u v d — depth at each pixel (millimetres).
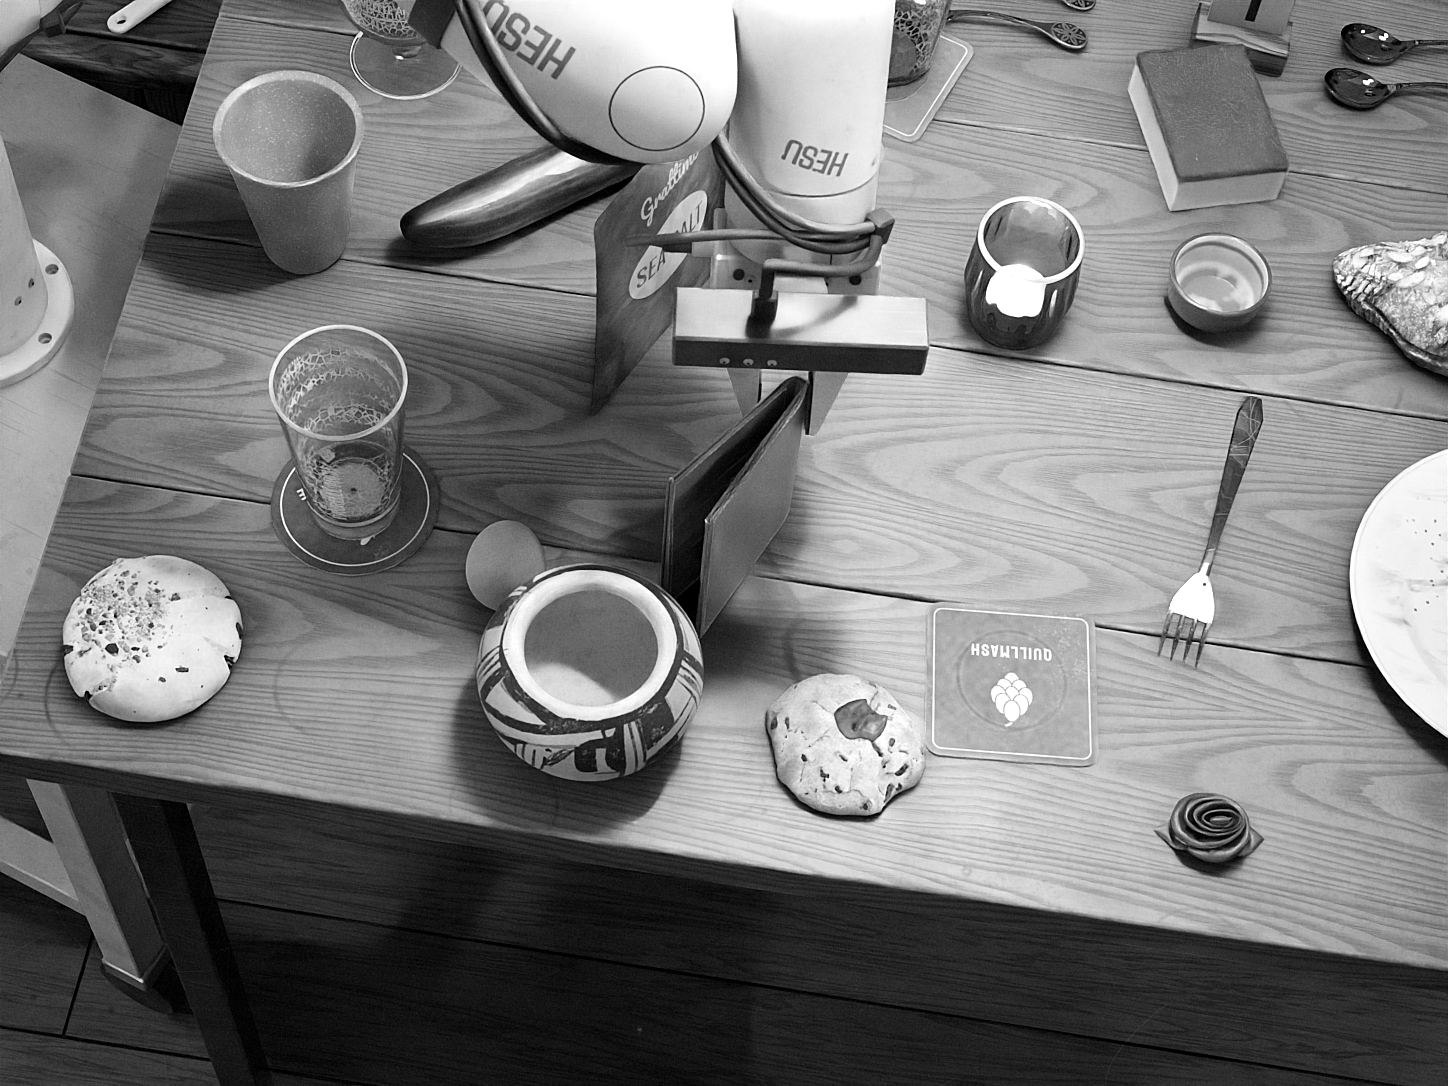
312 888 2041
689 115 1075
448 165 1485
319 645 1311
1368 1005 2045
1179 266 1457
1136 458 1406
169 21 1926
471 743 1287
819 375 1254
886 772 1275
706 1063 1984
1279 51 1545
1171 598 1359
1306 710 1328
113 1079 1947
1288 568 1374
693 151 1095
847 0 1101
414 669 1307
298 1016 1983
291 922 2024
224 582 1327
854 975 2031
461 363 1411
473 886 2051
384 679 1303
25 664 1294
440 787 1273
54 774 1283
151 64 1902
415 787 1272
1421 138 1545
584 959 2024
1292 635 1352
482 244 1456
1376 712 1330
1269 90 1558
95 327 1565
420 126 1499
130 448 1367
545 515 1362
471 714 1296
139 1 1924
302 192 1349
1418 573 1369
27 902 2019
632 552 1353
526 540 1291
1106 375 1435
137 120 1654
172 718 1279
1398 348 1458
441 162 1486
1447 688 1325
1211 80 1513
